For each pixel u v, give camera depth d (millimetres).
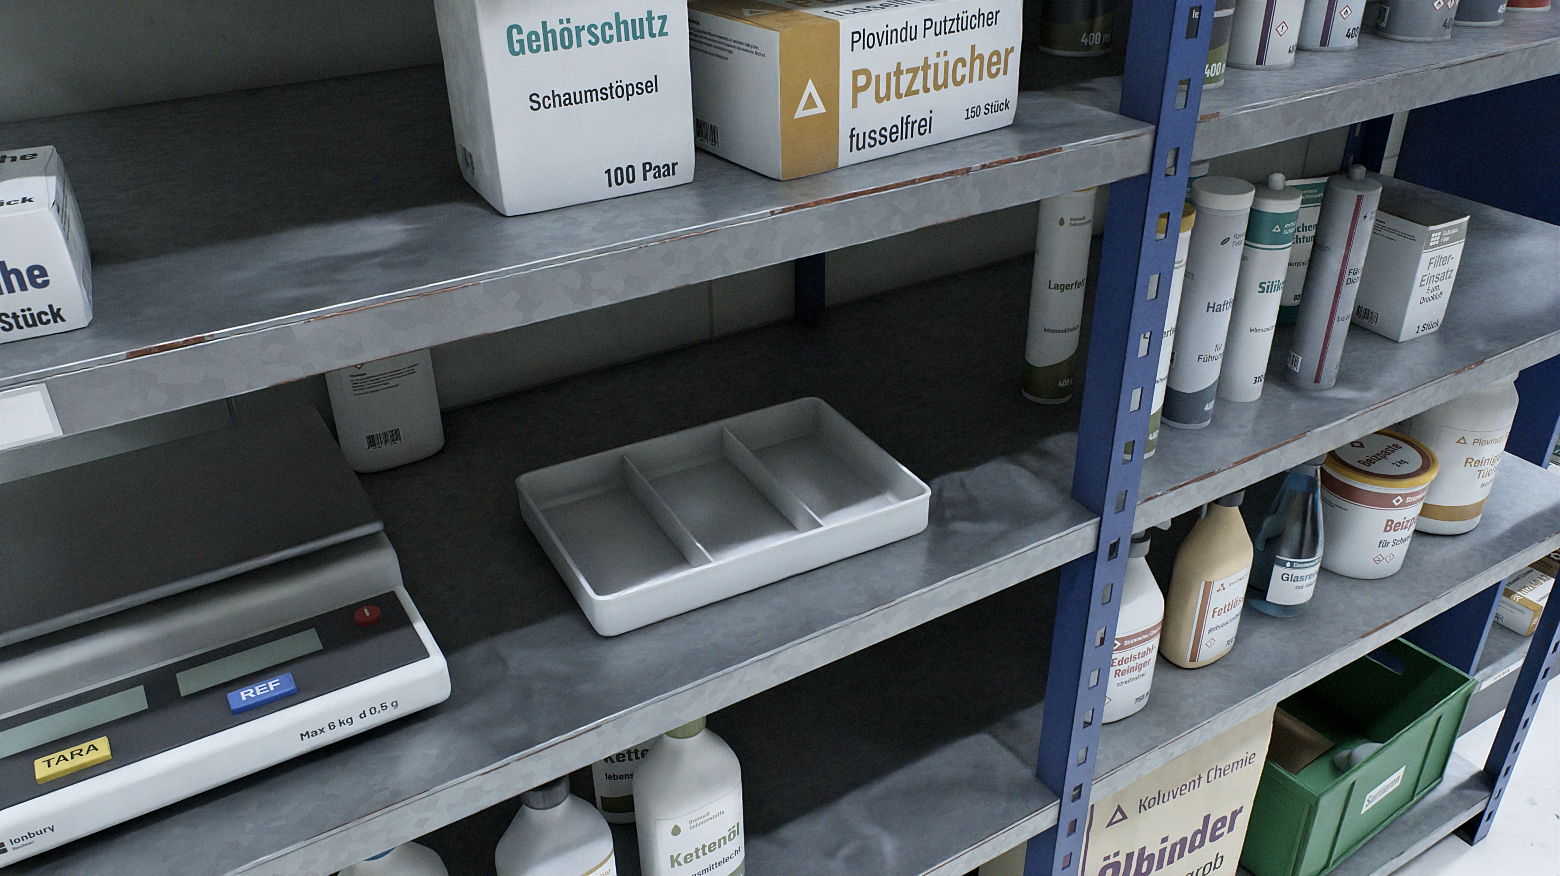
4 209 568
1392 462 1482
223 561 828
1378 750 1707
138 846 750
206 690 793
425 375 1112
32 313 584
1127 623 1240
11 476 1042
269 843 751
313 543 848
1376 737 2004
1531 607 2200
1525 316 1389
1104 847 1440
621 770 1158
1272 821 1724
